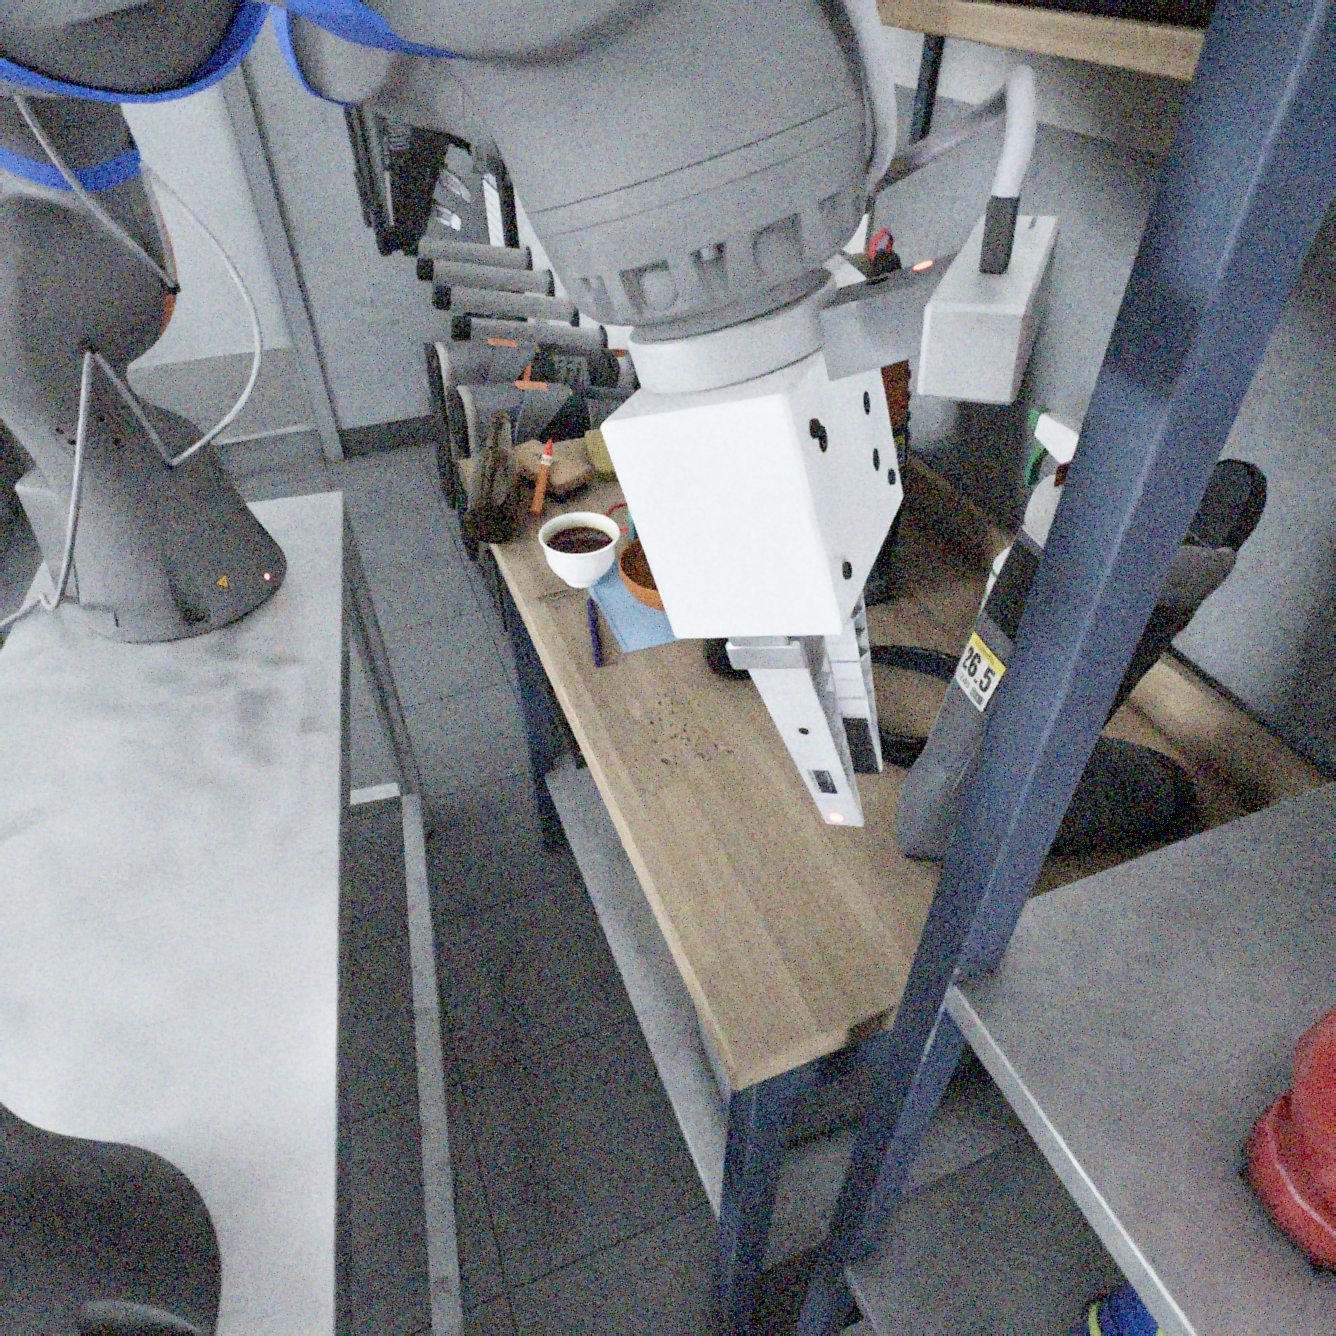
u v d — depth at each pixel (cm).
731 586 29.8
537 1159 132.3
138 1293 49.9
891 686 88.5
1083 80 78.5
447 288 178.6
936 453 110.9
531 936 160.7
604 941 159.8
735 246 23.7
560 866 172.2
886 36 100.9
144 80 27.9
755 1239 91.6
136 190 85.9
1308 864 51.4
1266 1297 35.6
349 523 132.2
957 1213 77.3
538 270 213.5
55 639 105.2
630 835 74.7
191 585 104.6
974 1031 44.8
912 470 110.8
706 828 75.1
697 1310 118.1
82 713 95.6
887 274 27.6
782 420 25.5
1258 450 71.7
